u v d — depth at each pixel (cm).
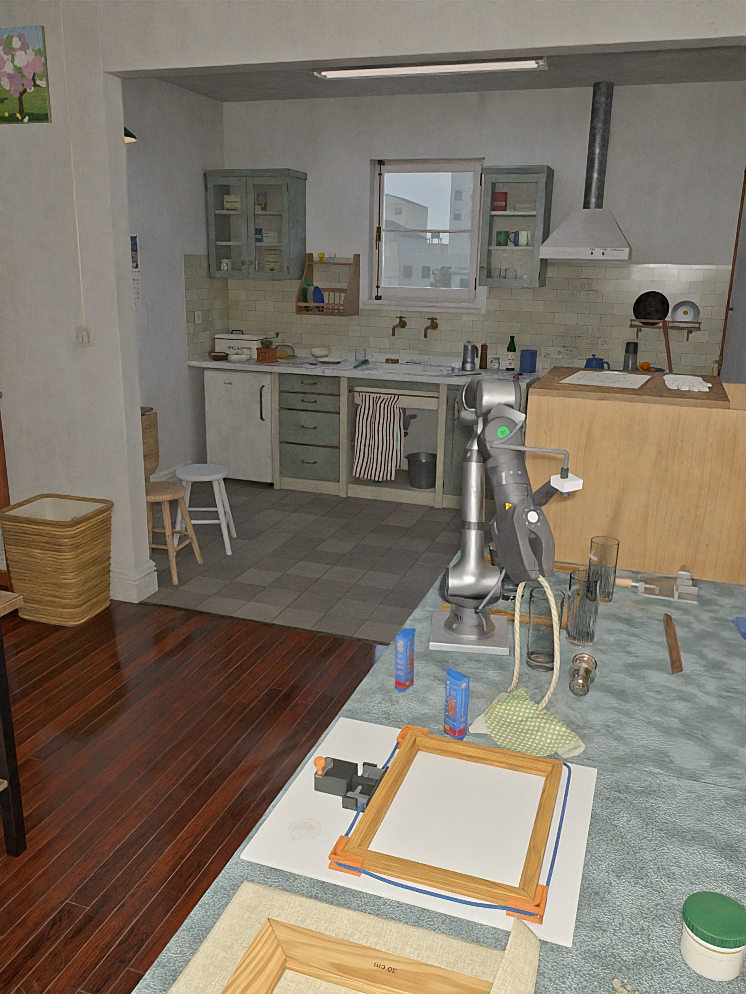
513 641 170.5
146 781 264.0
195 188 573.1
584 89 517.3
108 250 355.5
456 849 109.3
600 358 522.4
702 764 130.0
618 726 140.1
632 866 107.7
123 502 387.4
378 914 99.0
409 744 129.0
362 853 105.3
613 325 547.4
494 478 140.7
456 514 546.3
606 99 501.3
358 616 388.1
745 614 186.0
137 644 355.9
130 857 230.7
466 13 286.4
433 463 564.2
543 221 516.0
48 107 345.3
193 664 339.6
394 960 90.2
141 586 399.0
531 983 86.9
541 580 136.6
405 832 112.3
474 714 142.9
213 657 345.9
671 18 267.3
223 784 263.4
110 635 363.7
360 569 446.8
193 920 97.5
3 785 221.6
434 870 102.6
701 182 509.8
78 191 352.9
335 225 591.0
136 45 327.8
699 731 139.1
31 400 389.4
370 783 119.1
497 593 167.1
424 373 587.1
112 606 393.4
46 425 390.3
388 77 456.5
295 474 588.2
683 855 109.9
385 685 151.9
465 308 575.1
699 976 91.3
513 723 139.3
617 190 526.1
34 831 240.2
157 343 550.4
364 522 525.5
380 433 558.9
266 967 89.0
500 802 118.9
